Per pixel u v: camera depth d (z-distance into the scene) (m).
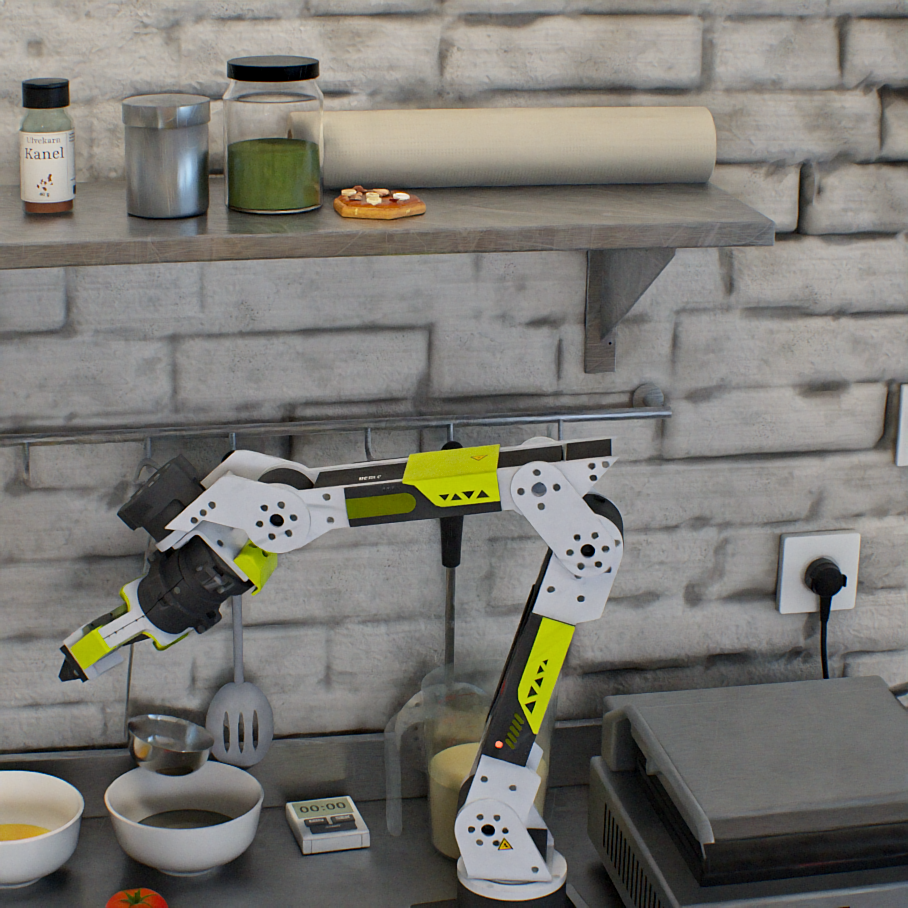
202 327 1.956
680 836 1.780
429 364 2.010
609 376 2.036
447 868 1.964
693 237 1.731
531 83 1.933
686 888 1.723
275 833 2.026
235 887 1.923
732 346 2.053
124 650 2.038
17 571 1.991
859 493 2.128
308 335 1.981
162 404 1.970
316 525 1.665
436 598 2.074
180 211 1.716
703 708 1.895
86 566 2.006
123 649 2.038
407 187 1.854
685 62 1.950
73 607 2.012
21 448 1.961
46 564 1.997
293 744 2.061
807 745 1.820
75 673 1.713
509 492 1.644
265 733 2.010
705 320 2.042
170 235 1.659
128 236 1.655
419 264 1.972
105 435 1.911
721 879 1.726
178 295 1.936
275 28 1.878
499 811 1.725
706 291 2.027
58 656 2.027
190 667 2.057
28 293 1.913
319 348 1.982
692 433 2.064
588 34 1.928
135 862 1.964
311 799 2.082
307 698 2.088
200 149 1.714
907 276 2.059
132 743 1.950
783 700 1.912
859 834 1.647
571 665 2.128
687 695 1.949
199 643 2.053
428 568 2.064
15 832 1.968
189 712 2.070
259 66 1.695
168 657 2.046
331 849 1.990
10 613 2.001
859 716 1.877
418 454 1.704
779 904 1.708
